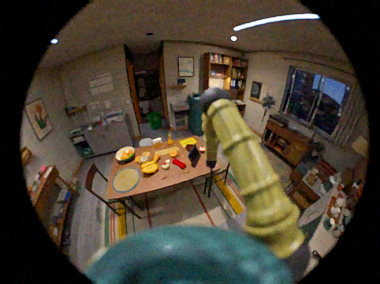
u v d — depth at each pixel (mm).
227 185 1702
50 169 745
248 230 164
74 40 573
